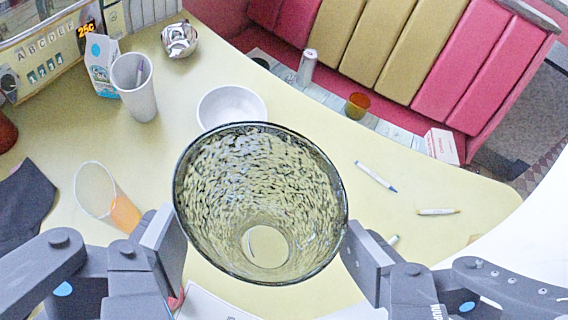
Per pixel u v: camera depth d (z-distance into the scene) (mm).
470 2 811
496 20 801
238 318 82
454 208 386
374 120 854
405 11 821
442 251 300
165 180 184
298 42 882
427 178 427
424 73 864
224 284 118
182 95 309
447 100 879
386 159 429
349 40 880
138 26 327
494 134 1345
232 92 356
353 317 68
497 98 861
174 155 225
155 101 249
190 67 362
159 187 169
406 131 875
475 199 420
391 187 373
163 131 239
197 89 339
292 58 919
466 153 924
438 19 817
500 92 855
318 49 880
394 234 304
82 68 161
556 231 101
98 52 164
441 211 364
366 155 418
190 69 359
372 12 831
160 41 354
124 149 161
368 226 300
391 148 457
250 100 368
